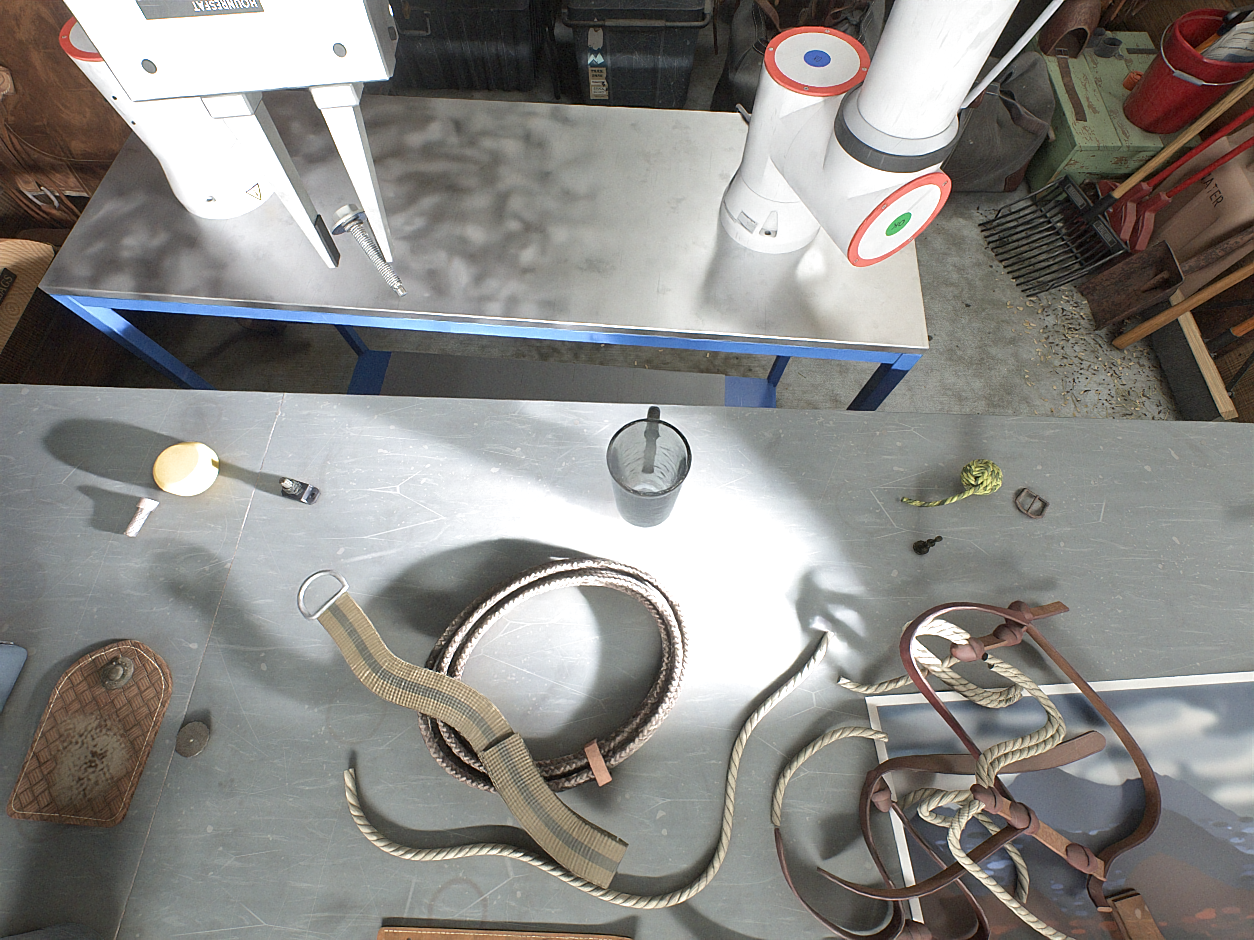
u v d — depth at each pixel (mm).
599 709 577
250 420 712
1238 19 1672
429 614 616
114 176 857
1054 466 672
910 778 548
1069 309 1911
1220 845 524
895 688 581
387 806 547
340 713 579
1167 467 670
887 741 561
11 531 660
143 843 538
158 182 851
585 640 603
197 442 673
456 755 563
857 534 644
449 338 1902
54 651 607
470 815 543
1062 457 676
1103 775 547
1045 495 658
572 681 588
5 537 657
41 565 644
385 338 1906
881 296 750
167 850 535
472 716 543
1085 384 1799
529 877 523
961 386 1803
